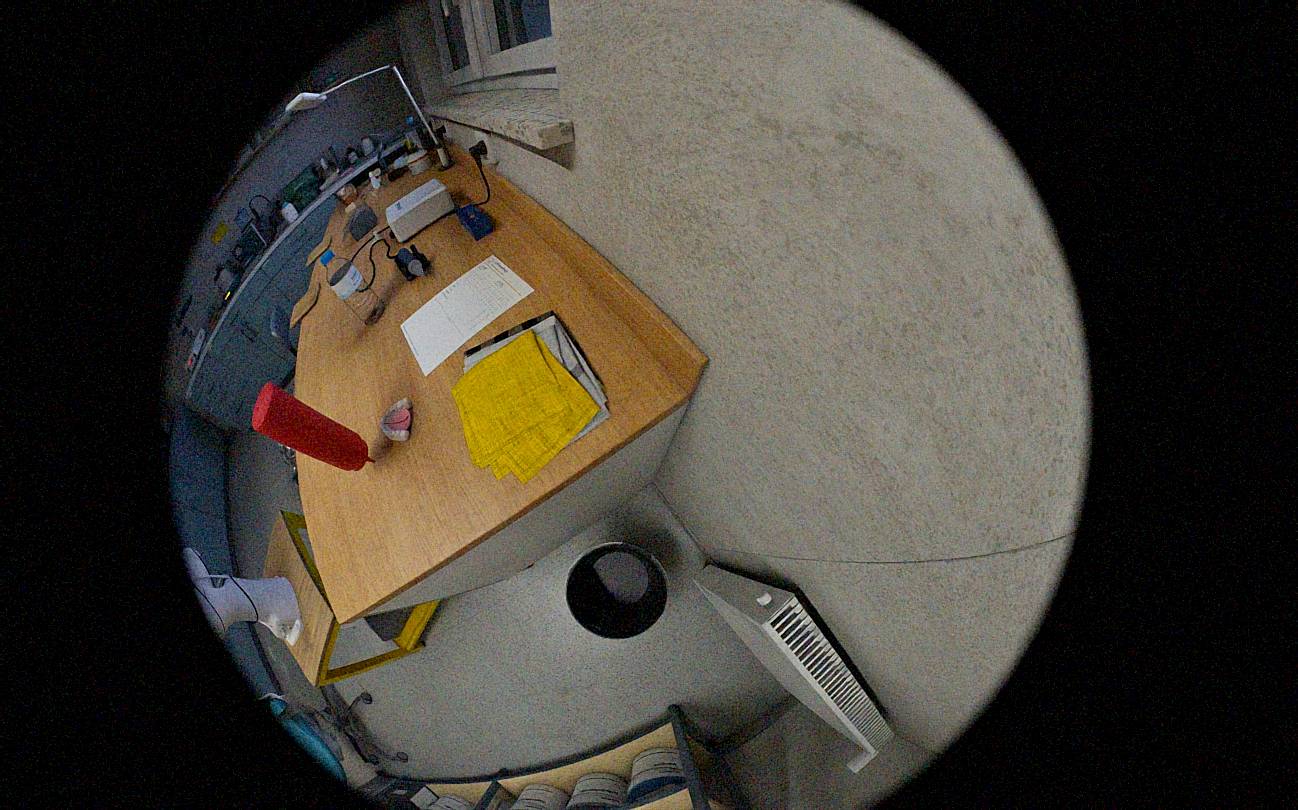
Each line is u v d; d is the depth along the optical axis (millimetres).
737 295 217
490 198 569
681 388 370
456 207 568
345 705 550
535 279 445
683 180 180
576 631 904
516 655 854
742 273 198
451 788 391
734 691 783
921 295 91
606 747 685
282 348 1103
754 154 122
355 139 816
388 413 343
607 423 354
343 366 397
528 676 820
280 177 527
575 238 382
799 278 158
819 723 491
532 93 338
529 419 341
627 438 350
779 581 484
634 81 132
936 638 131
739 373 277
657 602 777
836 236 117
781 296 180
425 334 410
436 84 608
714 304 249
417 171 718
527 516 359
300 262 890
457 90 633
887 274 103
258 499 975
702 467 519
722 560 814
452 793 370
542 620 917
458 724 676
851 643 316
